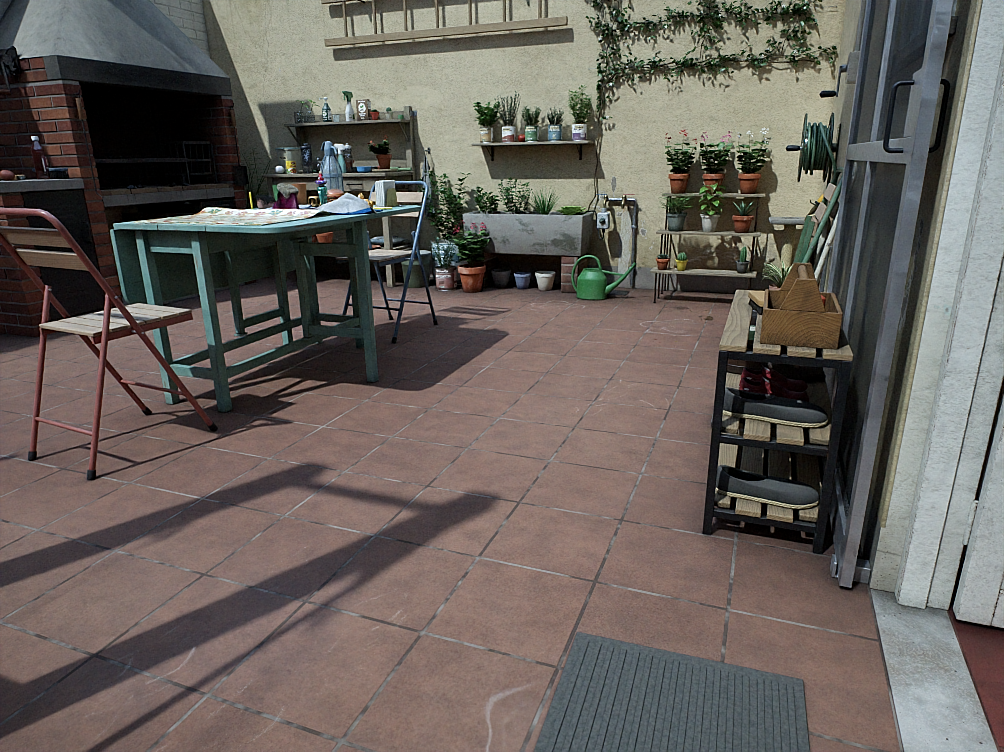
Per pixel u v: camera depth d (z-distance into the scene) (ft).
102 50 13.581
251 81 18.778
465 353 11.274
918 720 3.842
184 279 9.518
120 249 8.520
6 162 13.979
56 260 6.830
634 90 15.226
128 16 14.558
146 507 6.388
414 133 17.477
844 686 4.103
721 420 5.426
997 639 4.468
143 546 5.735
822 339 5.067
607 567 5.344
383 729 3.853
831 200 8.450
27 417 8.726
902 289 4.254
